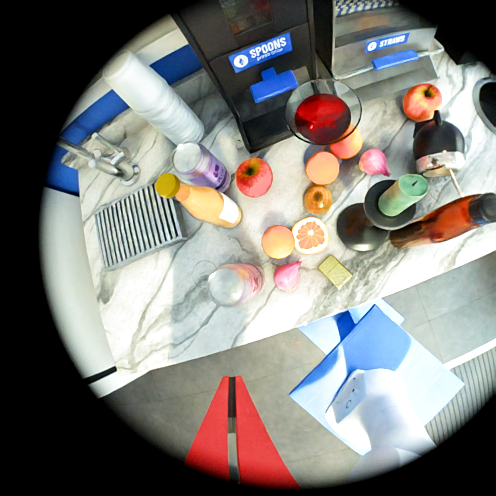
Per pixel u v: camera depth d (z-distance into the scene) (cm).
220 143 47.8
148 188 46.5
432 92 36.9
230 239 45.0
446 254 39.5
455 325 117.4
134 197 46.8
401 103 43.8
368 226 35.4
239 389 11.5
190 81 44.3
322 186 41.9
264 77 35.3
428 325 119.4
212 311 43.8
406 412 38.3
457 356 115.1
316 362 124.8
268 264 43.4
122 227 46.0
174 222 44.8
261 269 42.0
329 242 42.5
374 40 34.7
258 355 129.2
